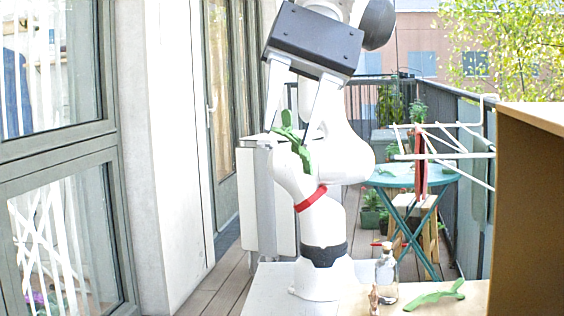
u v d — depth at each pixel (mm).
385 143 5322
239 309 2886
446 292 841
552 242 250
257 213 2946
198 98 3372
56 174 2094
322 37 753
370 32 891
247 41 5524
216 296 3077
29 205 2232
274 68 742
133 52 2614
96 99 2548
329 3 781
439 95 4038
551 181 246
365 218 4223
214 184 4196
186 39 3160
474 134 1770
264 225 2930
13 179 1809
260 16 6023
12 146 1799
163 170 2798
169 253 2836
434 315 804
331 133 1298
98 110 2552
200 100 3410
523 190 250
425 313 815
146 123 2657
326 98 745
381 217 4194
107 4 2521
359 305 870
